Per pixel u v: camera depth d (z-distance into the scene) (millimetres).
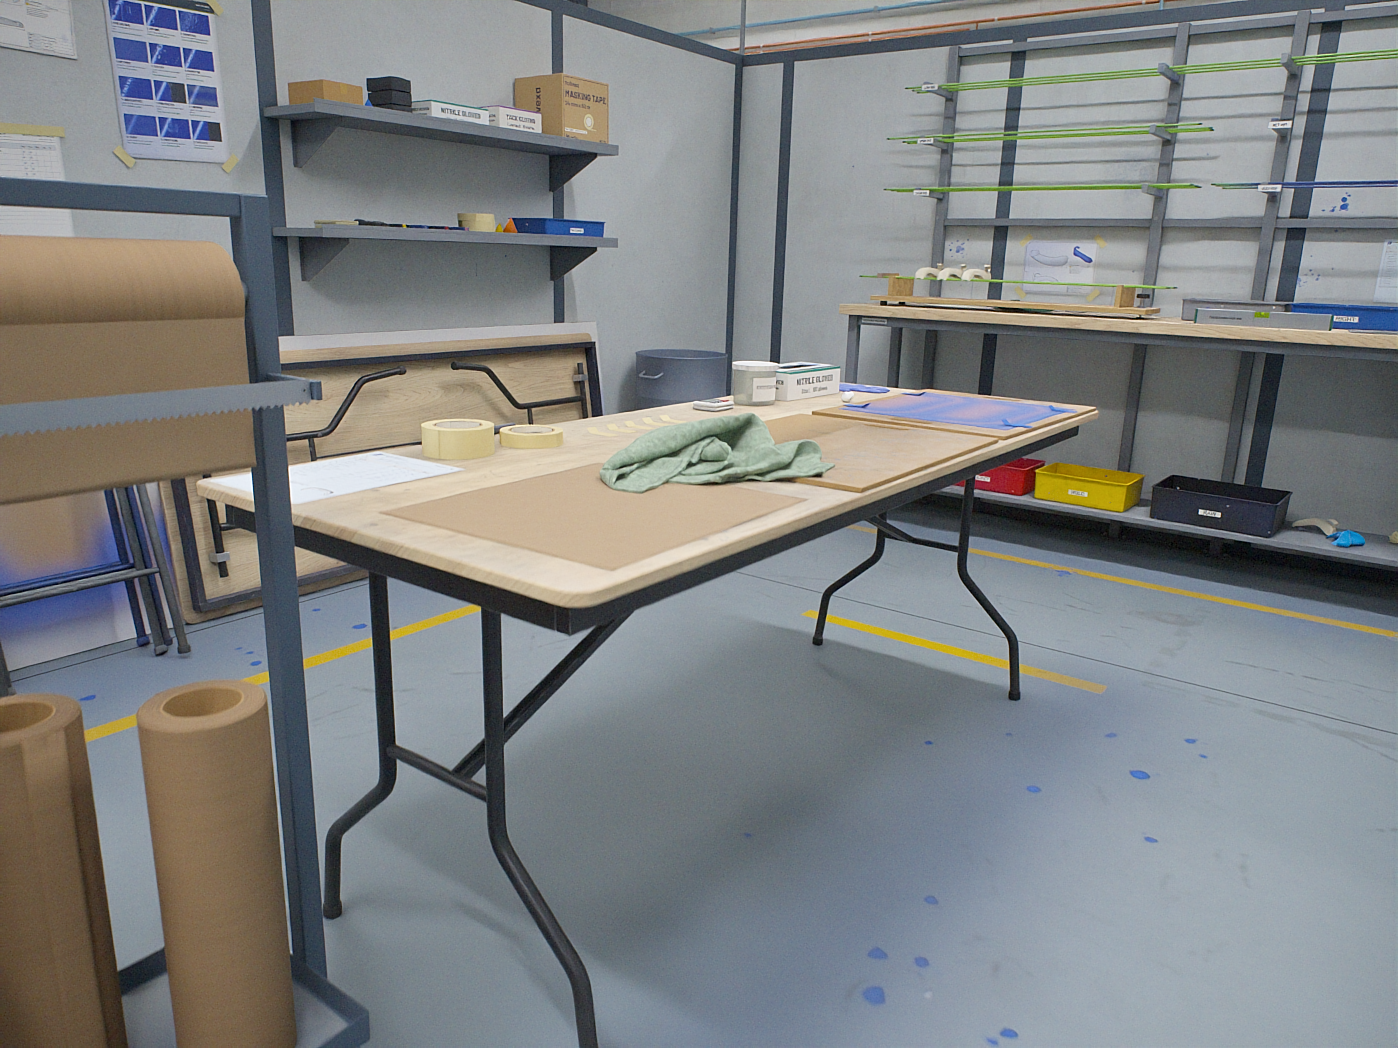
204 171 2885
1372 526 3637
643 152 4353
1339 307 3291
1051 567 3717
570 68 3933
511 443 1754
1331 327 3180
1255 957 1632
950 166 4283
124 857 1808
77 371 901
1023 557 3836
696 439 1630
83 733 1042
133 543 2658
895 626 3069
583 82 3660
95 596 2719
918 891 1778
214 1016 1085
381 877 1773
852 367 4179
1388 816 2071
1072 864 1872
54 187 900
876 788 2121
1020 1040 1443
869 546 3923
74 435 908
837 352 4792
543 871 1804
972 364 4410
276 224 3081
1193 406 3914
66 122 2586
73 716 1020
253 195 1043
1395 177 3409
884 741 2331
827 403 2411
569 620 1064
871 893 1768
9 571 2556
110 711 2366
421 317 3574
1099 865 1871
